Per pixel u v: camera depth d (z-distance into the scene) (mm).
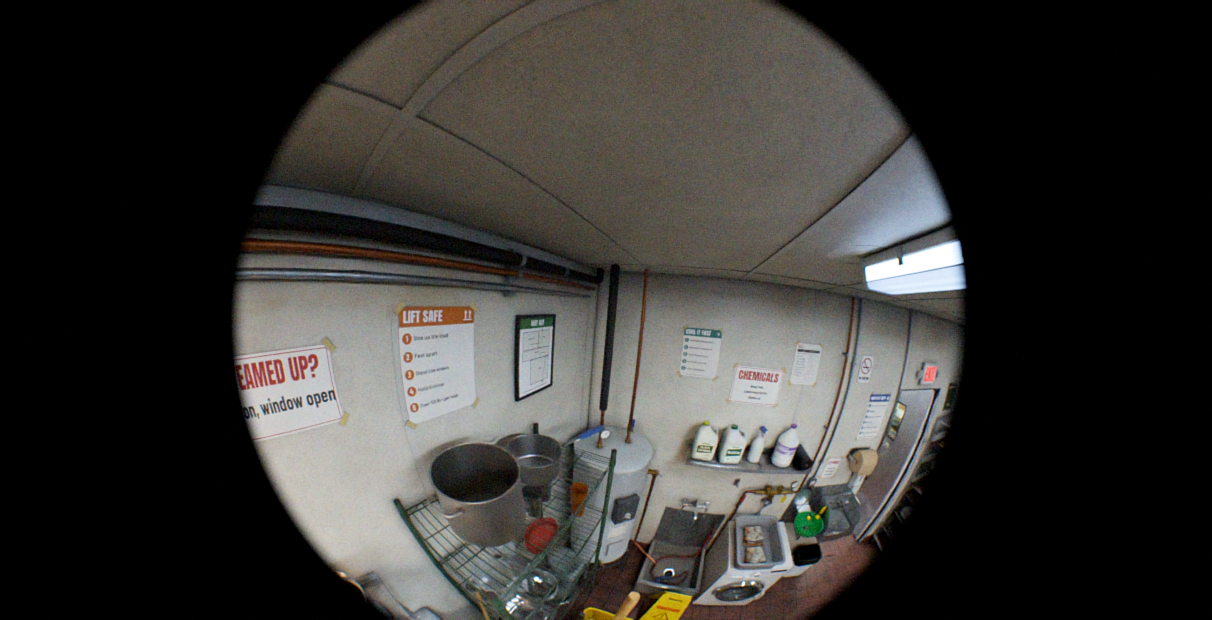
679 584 1058
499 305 848
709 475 1388
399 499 387
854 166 134
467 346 717
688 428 1461
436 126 185
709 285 1387
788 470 954
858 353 928
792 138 158
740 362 1319
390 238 375
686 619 648
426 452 542
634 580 1187
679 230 617
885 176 102
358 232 294
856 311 936
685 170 311
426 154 244
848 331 972
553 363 1245
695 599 817
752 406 1281
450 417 649
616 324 1649
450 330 648
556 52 111
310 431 199
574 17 70
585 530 1187
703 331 1411
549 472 717
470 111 178
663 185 376
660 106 181
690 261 1018
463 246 578
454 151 256
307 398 212
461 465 563
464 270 677
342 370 320
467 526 364
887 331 789
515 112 196
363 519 250
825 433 978
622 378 1646
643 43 96
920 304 450
